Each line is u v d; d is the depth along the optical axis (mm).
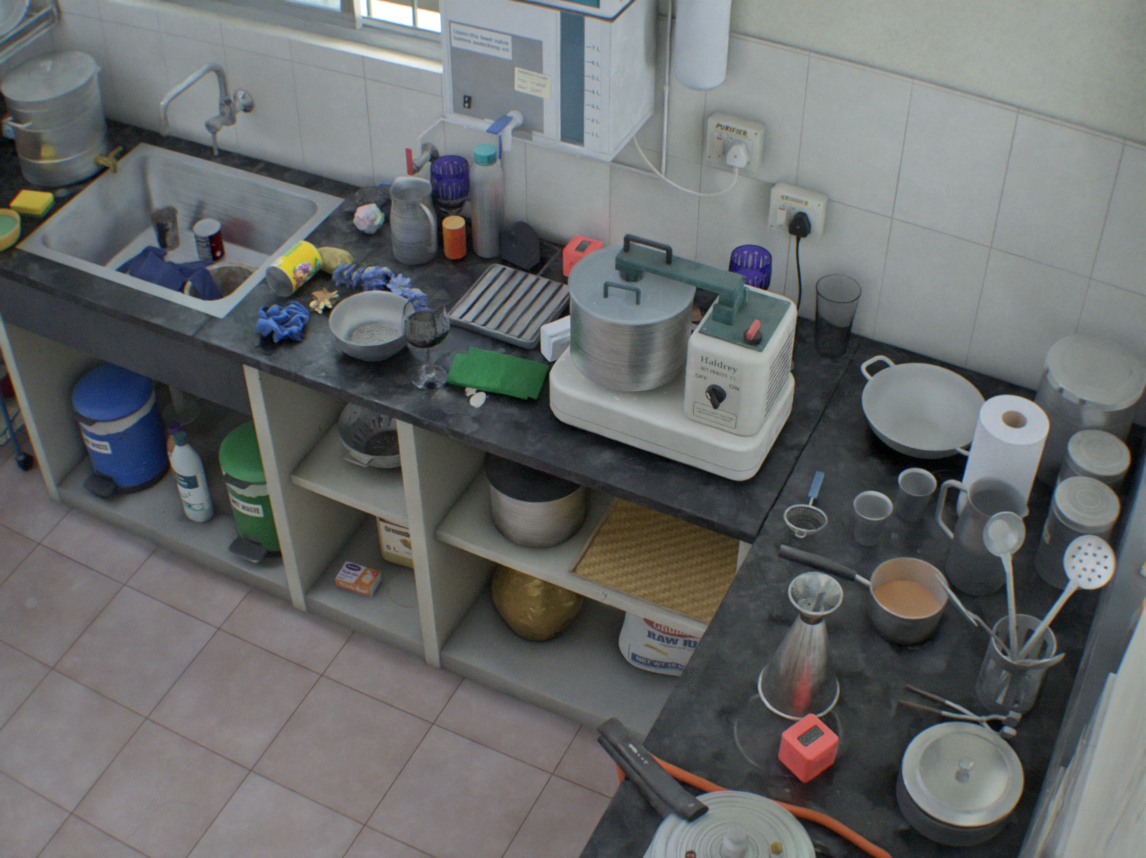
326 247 3129
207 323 3003
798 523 2615
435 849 3065
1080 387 2547
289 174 3405
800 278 2933
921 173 2690
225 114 3286
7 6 3346
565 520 3069
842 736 2287
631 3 2586
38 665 3383
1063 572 2480
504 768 3221
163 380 3178
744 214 2937
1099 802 1267
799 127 2746
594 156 2742
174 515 3673
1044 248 2670
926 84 2565
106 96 3553
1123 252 2595
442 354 2938
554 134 2750
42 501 3780
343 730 3284
